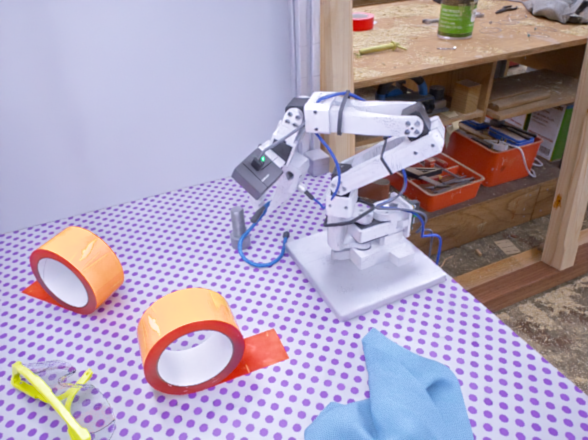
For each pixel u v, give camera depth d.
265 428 0.464
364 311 0.582
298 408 0.481
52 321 0.594
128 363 0.535
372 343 0.543
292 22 0.774
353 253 0.639
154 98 0.753
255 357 0.536
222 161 0.865
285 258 0.681
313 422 0.448
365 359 0.521
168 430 0.466
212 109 0.805
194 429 0.465
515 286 1.683
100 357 0.544
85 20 0.657
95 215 0.794
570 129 1.564
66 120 0.712
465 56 1.311
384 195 1.863
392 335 0.556
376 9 1.872
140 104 0.748
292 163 0.582
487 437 0.448
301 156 0.601
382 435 0.434
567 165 1.610
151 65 0.725
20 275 0.671
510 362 0.518
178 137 0.804
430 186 1.831
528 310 1.687
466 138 1.951
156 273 0.664
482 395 0.486
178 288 0.636
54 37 0.651
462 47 1.387
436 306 0.592
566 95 1.796
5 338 0.573
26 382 0.511
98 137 0.746
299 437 0.455
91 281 0.552
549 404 0.474
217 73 0.777
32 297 0.632
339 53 1.011
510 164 1.910
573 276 1.796
